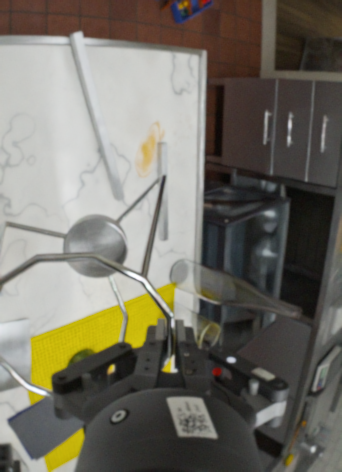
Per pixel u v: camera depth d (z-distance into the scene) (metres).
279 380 0.187
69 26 1.407
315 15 2.780
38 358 0.690
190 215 0.911
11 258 0.605
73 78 0.596
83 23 1.446
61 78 0.580
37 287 0.656
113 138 0.691
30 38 0.509
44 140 0.592
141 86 0.702
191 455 0.103
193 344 0.229
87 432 0.136
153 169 0.785
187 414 0.123
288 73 2.292
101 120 0.635
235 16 2.099
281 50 2.541
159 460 0.100
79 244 0.367
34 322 0.669
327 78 2.114
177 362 0.230
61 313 0.710
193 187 0.891
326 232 2.425
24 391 0.687
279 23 2.441
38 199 0.614
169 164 0.814
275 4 2.349
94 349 0.793
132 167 0.743
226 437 0.118
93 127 0.653
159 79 0.728
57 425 0.765
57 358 0.725
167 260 0.894
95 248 0.370
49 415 0.741
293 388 2.142
